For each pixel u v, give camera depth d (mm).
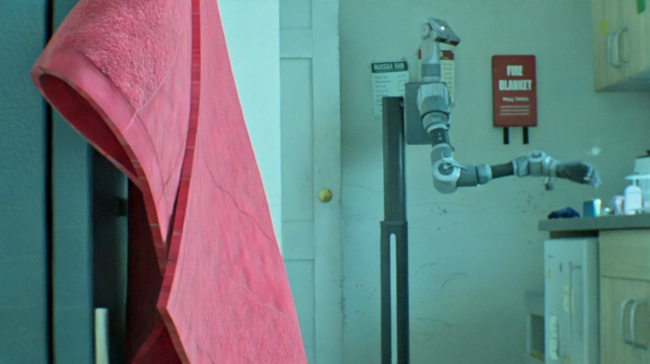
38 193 515
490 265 4903
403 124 4585
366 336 4859
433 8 4980
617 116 4974
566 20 4999
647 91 4788
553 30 4993
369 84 4943
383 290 4523
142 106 470
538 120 4959
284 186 4745
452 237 4906
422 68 4614
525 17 4992
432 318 4876
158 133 479
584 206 4225
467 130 4944
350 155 4917
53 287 515
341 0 4967
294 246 4713
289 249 4712
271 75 1747
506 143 4923
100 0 472
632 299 3409
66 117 504
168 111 487
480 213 4918
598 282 3854
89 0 475
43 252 513
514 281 4901
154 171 476
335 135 4748
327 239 4715
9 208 514
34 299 511
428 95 4408
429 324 4873
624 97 4982
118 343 609
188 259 511
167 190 492
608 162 4957
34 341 510
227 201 578
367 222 4897
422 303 4879
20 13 521
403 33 4966
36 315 511
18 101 518
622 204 4095
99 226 541
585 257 3857
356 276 4878
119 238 623
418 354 4861
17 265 512
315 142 4746
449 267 4895
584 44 4993
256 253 594
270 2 1756
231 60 1747
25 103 518
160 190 484
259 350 576
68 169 518
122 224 639
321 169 4737
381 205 4905
